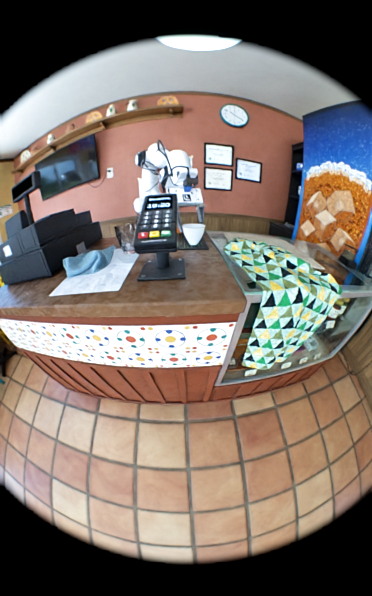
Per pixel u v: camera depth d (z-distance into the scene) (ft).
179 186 1.476
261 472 1.427
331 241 2.064
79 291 0.950
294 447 1.680
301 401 2.513
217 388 1.981
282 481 1.116
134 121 2.520
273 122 2.444
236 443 2.045
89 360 1.409
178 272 1.097
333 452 1.161
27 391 2.223
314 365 2.034
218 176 4.116
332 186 1.574
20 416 1.534
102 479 1.200
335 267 1.426
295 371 2.018
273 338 1.173
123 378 1.688
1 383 1.926
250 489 1.158
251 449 1.889
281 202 4.612
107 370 1.603
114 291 0.943
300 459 1.399
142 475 1.478
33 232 0.911
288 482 1.046
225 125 2.830
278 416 2.373
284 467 1.376
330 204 1.811
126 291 0.941
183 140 3.254
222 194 4.559
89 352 1.299
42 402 2.176
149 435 2.208
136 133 2.896
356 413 1.631
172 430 2.329
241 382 1.980
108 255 1.511
